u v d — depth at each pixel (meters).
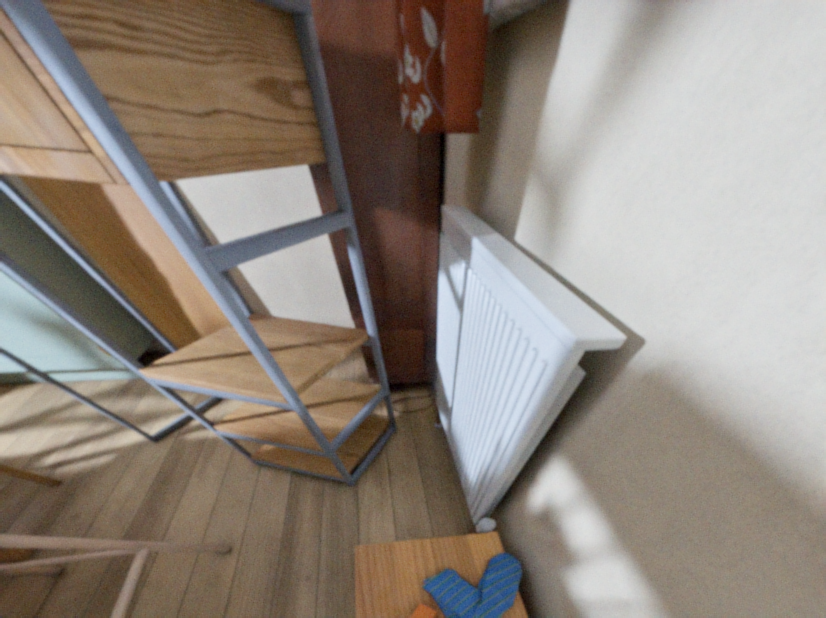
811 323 0.139
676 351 0.206
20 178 0.884
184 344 1.393
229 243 0.372
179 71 0.284
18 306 0.989
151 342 1.402
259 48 0.334
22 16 0.199
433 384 1.414
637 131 0.207
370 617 0.486
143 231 1.022
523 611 0.501
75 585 0.775
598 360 0.285
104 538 0.861
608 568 0.326
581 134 0.257
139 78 0.263
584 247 0.277
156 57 0.268
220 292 0.377
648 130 0.199
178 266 1.123
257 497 0.970
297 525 0.910
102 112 0.241
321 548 0.865
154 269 1.122
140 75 0.263
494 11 0.305
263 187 0.992
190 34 0.281
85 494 0.954
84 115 0.241
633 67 0.201
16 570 0.690
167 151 0.297
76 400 1.248
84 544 0.535
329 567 0.830
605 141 0.234
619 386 0.264
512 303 0.313
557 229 0.312
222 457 1.075
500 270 0.325
